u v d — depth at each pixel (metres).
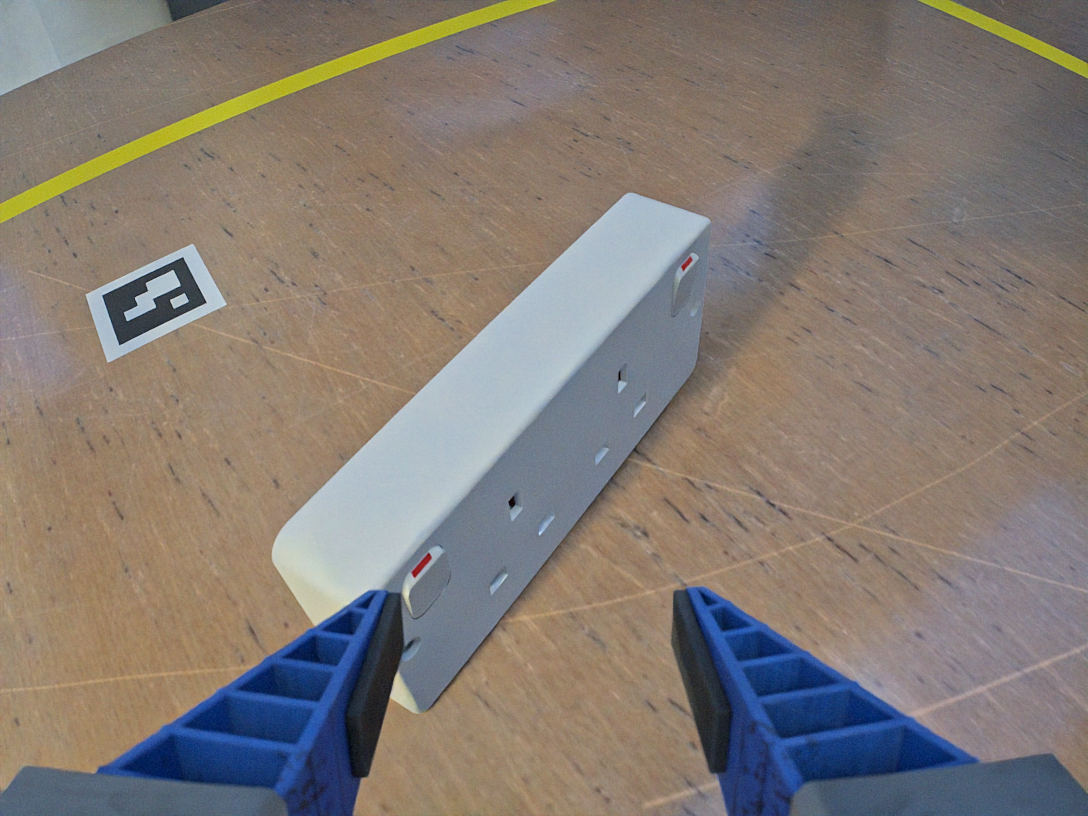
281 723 0.086
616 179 0.368
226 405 0.288
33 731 0.207
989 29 0.476
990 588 0.224
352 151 0.399
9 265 0.360
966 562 0.230
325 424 0.280
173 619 0.232
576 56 0.457
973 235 0.332
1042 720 0.196
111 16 0.572
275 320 0.317
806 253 0.327
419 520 0.170
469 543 0.188
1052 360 0.282
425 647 0.191
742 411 0.274
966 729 0.197
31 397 0.298
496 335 0.206
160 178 0.399
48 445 0.280
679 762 0.198
